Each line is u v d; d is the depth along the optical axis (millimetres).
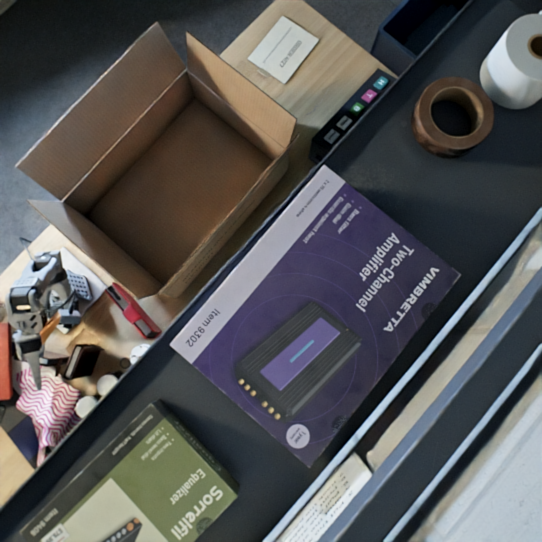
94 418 806
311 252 772
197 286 1365
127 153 1351
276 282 763
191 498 728
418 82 915
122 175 1413
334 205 785
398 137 895
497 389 472
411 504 453
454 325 848
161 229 1389
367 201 786
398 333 749
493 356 478
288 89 1471
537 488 356
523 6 1235
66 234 1094
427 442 463
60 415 1252
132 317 1246
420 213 869
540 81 805
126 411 808
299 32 1502
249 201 1273
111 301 1357
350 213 783
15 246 2292
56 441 1283
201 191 1409
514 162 886
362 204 785
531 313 485
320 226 779
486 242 860
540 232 823
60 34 2492
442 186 878
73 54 2471
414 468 459
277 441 800
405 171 883
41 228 2308
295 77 1478
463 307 884
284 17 1511
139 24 2501
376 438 748
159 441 743
